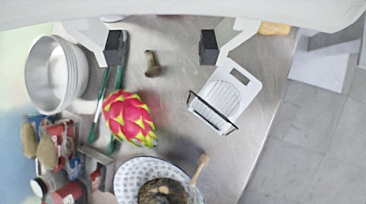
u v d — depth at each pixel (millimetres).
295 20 81
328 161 1083
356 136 996
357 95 959
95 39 102
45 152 442
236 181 416
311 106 1074
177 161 451
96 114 491
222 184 427
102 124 501
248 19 91
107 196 541
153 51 422
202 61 122
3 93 2101
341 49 650
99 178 476
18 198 711
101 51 108
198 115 402
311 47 946
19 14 66
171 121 438
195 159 437
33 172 784
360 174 1011
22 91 1905
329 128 1054
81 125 527
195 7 77
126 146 488
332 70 984
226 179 422
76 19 84
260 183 1254
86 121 518
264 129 380
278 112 1146
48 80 500
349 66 951
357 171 1018
